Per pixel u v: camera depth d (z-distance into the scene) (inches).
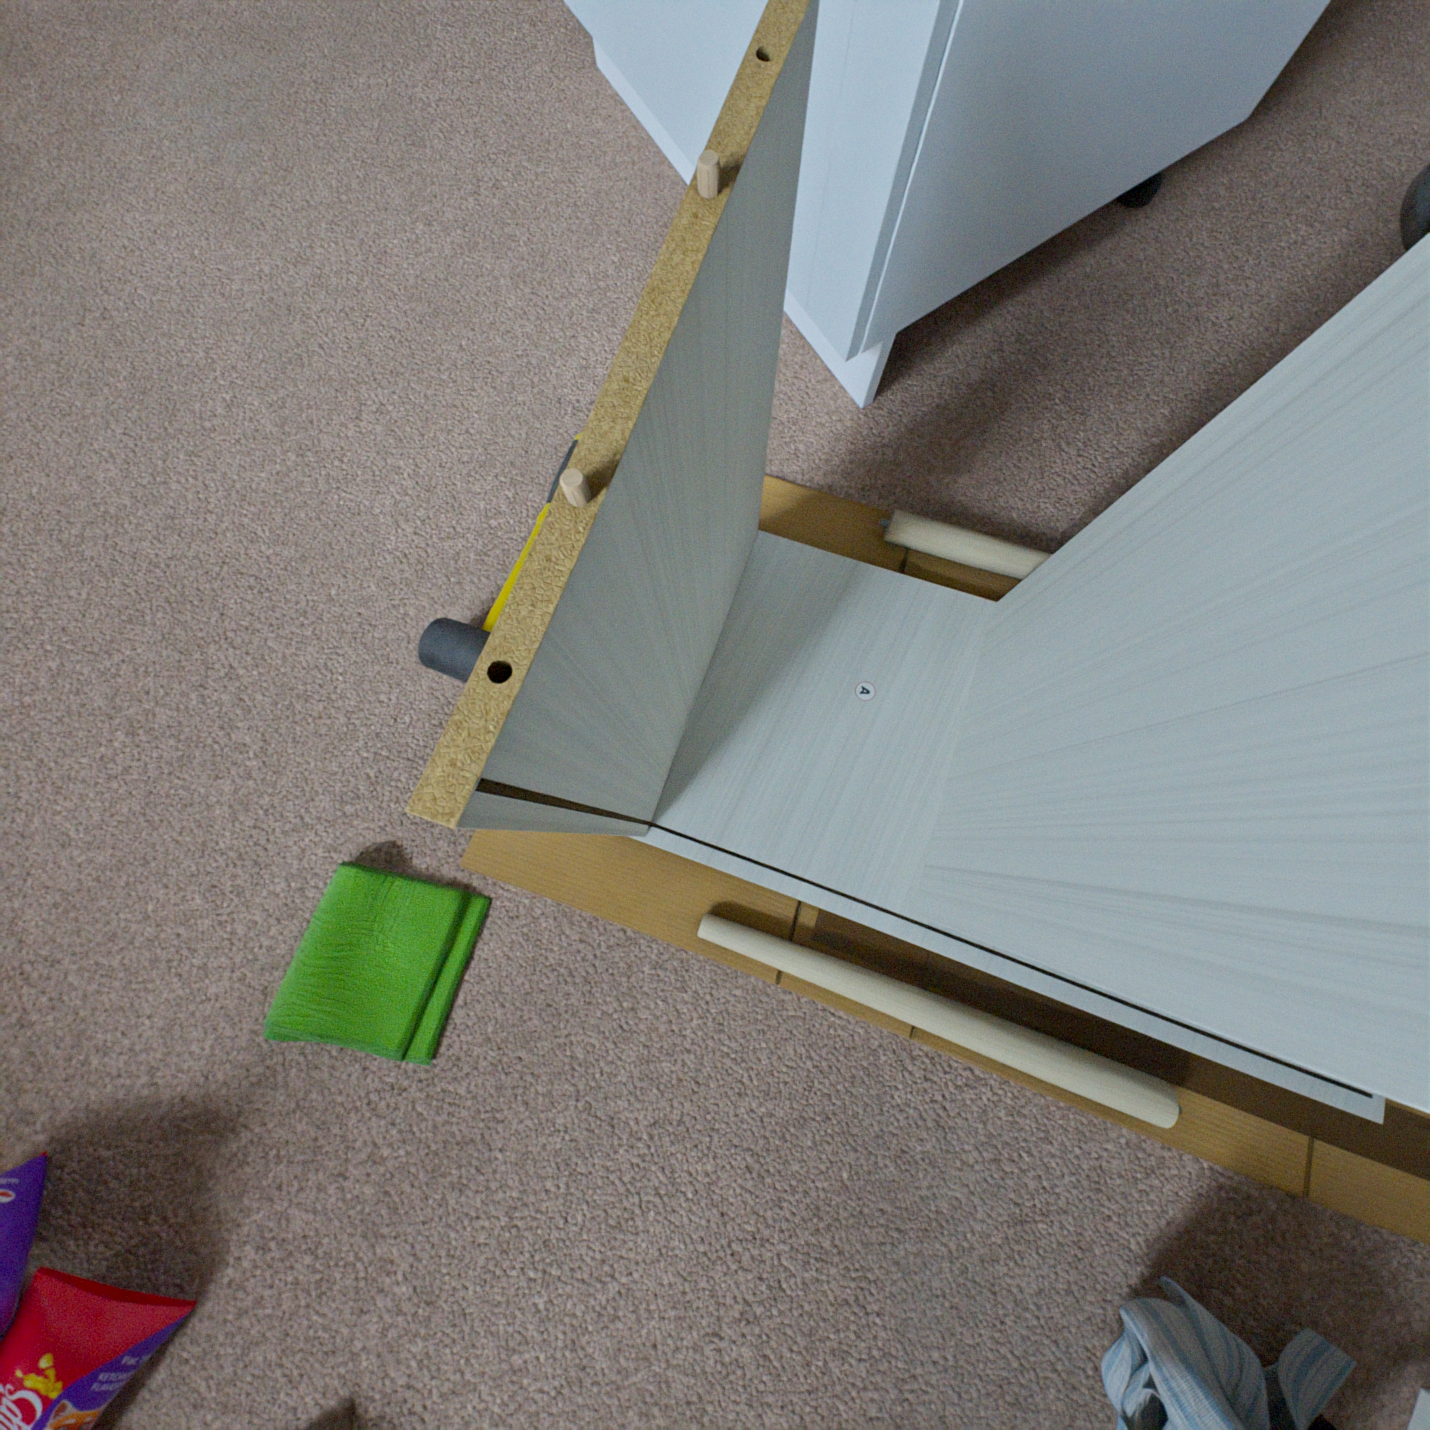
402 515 28.06
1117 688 14.80
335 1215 21.80
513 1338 21.00
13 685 26.14
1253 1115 22.36
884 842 23.82
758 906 23.85
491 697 7.40
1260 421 13.33
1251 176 32.42
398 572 27.41
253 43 34.40
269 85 33.73
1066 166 23.30
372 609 26.99
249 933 23.89
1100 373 29.83
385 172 32.49
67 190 32.07
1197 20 20.89
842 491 28.44
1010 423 29.24
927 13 15.55
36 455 28.61
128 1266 21.47
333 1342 20.99
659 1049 22.91
